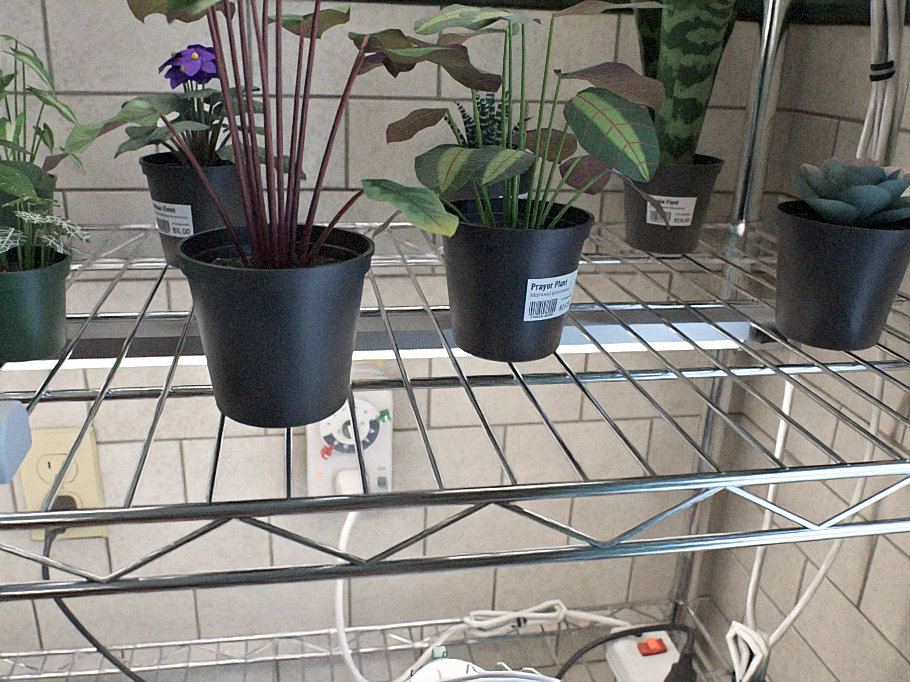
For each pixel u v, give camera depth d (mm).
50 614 804
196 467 776
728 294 752
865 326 424
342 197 713
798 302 433
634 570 910
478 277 383
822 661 736
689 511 835
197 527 798
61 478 285
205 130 528
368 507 281
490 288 382
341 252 353
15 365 445
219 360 317
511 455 831
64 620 809
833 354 711
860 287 413
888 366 429
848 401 692
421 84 692
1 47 627
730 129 753
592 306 505
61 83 643
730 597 895
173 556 805
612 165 339
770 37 674
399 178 716
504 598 892
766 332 461
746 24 722
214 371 323
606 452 850
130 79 651
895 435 637
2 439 274
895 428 637
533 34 694
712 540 313
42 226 571
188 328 431
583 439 840
